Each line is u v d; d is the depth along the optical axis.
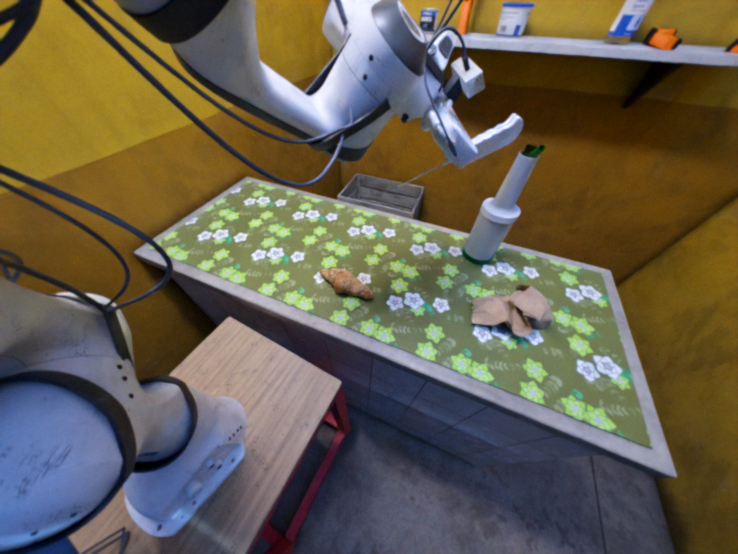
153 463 0.361
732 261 1.047
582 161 1.239
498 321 0.548
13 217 0.520
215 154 0.893
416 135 1.461
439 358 0.531
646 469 0.426
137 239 0.746
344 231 0.809
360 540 0.938
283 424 0.527
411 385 0.680
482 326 0.584
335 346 0.700
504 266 0.714
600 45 0.850
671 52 0.774
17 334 0.187
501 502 1.013
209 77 0.205
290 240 0.776
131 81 0.624
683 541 0.912
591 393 0.489
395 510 0.993
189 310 0.996
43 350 0.232
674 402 1.086
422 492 1.030
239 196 0.938
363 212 0.880
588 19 0.931
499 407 0.485
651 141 1.094
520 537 0.948
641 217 1.308
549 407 0.471
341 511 0.989
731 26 0.828
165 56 0.672
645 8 0.784
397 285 0.663
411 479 1.057
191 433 0.366
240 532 0.421
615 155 1.174
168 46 0.672
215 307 0.922
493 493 1.031
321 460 1.096
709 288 1.098
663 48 0.789
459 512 0.992
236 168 0.994
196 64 0.193
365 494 1.024
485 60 1.120
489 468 1.085
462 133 0.368
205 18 0.156
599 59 0.989
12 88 0.472
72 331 0.243
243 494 0.453
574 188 1.335
